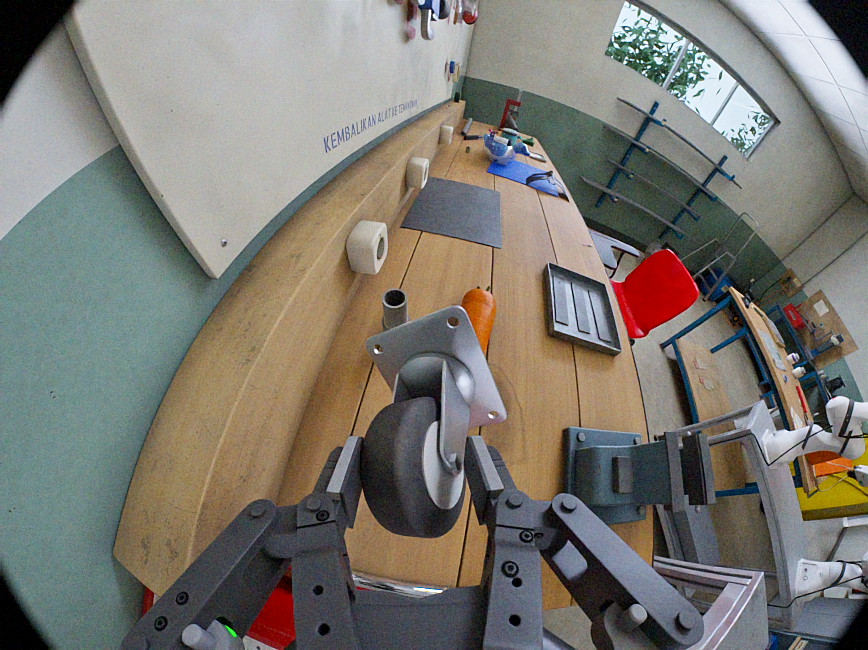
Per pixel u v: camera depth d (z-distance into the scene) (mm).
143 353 123
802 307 1258
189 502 111
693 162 1418
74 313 60
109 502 74
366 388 326
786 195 1012
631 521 248
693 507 780
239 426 165
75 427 59
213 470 131
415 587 197
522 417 334
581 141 1731
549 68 1246
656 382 1481
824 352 967
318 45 162
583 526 55
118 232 81
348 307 390
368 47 247
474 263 488
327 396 311
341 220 295
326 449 275
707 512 759
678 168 1547
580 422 341
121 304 97
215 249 170
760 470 427
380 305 401
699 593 647
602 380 386
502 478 84
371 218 384
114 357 95
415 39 376
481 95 1587
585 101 1399
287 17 102
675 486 180
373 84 323
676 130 1261
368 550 220
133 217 89
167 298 141
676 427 1298
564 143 1802
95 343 78
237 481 160
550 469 298
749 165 1088
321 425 289
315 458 267
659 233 2258
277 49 121
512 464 297
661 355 1637
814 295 1117
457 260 486
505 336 403
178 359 163
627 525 256
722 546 803
